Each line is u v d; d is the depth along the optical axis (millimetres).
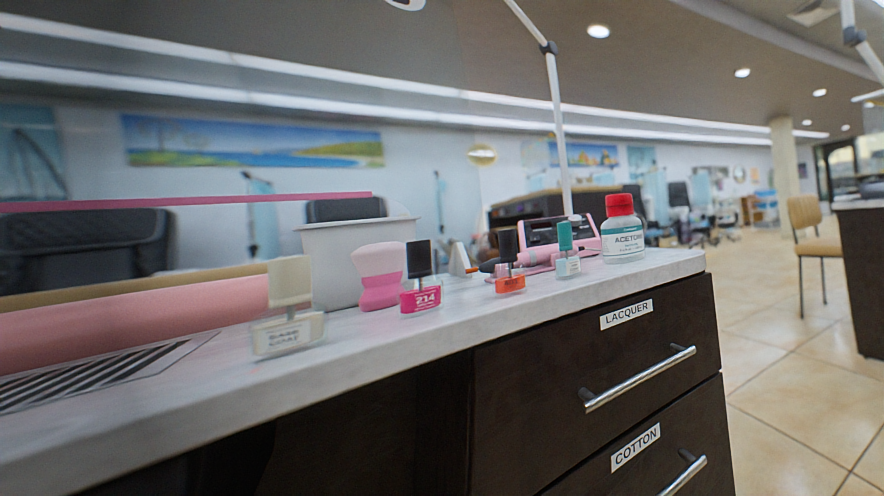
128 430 253
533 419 377
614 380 437
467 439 359
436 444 489
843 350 1840
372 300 443
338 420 596
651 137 7634
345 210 4563
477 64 3143
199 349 402
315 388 288
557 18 2522
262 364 309
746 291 3097
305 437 579
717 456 536
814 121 7108
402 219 518
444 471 440
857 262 1726
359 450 608
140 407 269
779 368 1710
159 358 389
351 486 604
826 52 3937
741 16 2946
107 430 250
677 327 507
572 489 399
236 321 508
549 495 385
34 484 242
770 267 4000
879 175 7375
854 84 4889
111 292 802
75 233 3784
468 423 359
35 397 341
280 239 4642
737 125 7138
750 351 1917
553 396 390
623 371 445
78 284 3742
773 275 3594
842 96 5438
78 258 3792
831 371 1649
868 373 1615
